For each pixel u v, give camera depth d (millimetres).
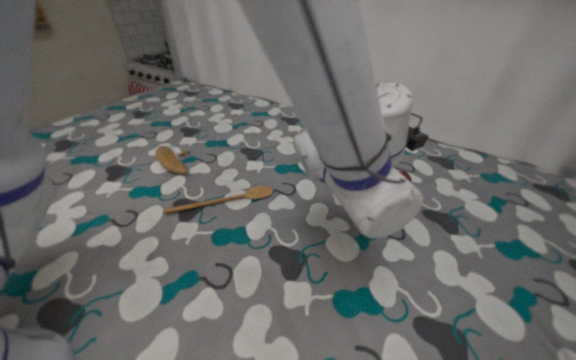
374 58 910
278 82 1155
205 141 905
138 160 798
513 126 809
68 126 966
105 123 995
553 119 755
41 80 1437
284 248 547
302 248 548
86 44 1575
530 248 566
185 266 505
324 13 158
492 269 520
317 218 620
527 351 403
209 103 1191
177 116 1066
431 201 683
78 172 739
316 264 518
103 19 1613
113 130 951
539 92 732
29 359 317
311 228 594
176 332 410
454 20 739
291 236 574
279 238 568
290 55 180
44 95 1471
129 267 500
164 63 1666
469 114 851
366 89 212
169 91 1305
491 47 732
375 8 819
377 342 407
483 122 847
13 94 256
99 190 679
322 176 416
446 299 467
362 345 403
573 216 652
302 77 193
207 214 620
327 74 157
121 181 712
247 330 415
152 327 415
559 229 615
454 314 445
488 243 574
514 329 428
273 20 163
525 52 703
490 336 419
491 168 820
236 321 426
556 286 494
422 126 957
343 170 280
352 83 199
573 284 498
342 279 493
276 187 711
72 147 847
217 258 522
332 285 482
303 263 519
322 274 500
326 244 559
